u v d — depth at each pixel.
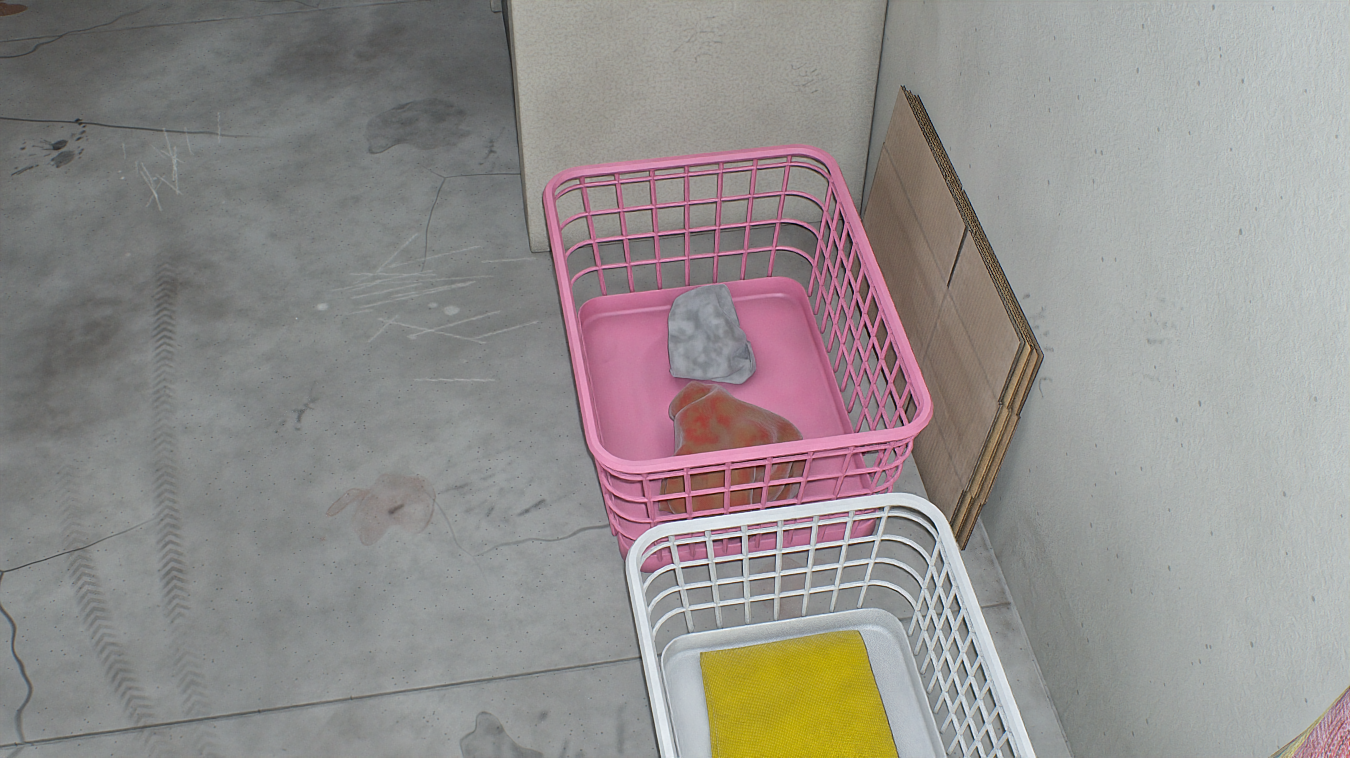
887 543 1.953
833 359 2.181
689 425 1.983
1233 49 1.199
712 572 1.753
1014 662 1.829
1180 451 1.381
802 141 2.260
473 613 1.872
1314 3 1.077
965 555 1.940
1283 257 1.163
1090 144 1.497
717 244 2.189
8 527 1.956
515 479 2.021
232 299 2.256
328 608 1.875
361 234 2.360
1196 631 1.391
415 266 2.310
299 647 1.835
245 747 1.739
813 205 2.357
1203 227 1.286
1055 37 1.549
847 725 1.741
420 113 2.577
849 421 2.045
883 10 2.113
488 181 2.452
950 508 1.930
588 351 2.182
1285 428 1.191
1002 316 1.749
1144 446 1.457
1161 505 1.435
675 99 2.162
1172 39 1.299
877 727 1.740
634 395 2.123
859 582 1.812
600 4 2.026
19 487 2.002
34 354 2.174
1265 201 1.180
